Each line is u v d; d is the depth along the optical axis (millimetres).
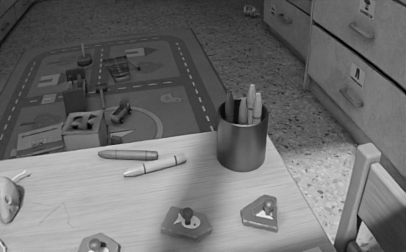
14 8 3004
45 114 1685
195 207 469
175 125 1605
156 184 505
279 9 2359
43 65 2193
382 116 1265
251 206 459
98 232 429
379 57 1241
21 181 500
